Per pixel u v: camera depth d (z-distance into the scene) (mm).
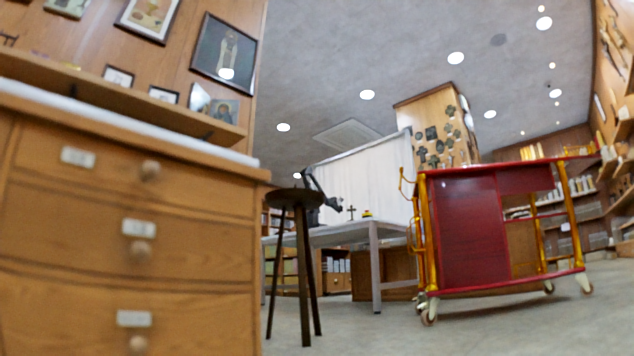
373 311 2208
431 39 3036
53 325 316
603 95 3078
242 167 681
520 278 1373
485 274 1421
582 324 748
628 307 689
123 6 962
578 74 3303
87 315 370
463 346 886
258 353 598
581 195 4406
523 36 2819
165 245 516
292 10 2650
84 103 729
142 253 442
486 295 2303
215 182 635
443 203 1589
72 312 351
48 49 716
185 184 579
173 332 478
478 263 1447
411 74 3664
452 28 2848
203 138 1021
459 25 2796
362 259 3334
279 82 3775
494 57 3237
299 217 1336
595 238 4029
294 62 3413
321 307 2729
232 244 630
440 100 3863
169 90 1031
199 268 557
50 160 377
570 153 4648
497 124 4909
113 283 422
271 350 1030
